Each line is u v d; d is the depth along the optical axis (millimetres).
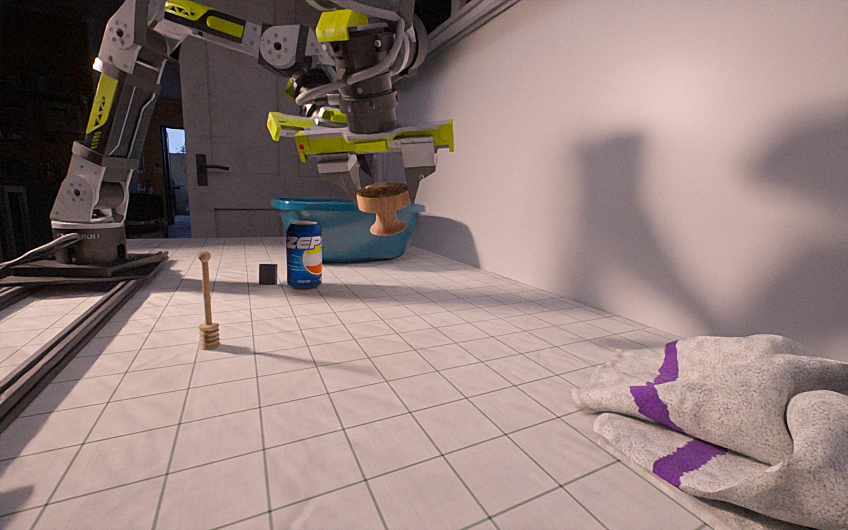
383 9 391
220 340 437
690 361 376
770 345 322
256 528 199
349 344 441
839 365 255
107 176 617
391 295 658
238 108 1839
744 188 438
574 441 281
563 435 287
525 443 276
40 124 3932
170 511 207
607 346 467
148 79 608
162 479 229
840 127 367
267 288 670
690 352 379
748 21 428
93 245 620
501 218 848
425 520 208
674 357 399
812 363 254
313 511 210
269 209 1987
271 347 424
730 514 215
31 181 3669
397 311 571
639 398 280
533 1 730
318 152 443
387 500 220
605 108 598
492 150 868
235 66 1804
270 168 1955
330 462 249
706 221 475
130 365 369
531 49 741
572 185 664
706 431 254
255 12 1807
